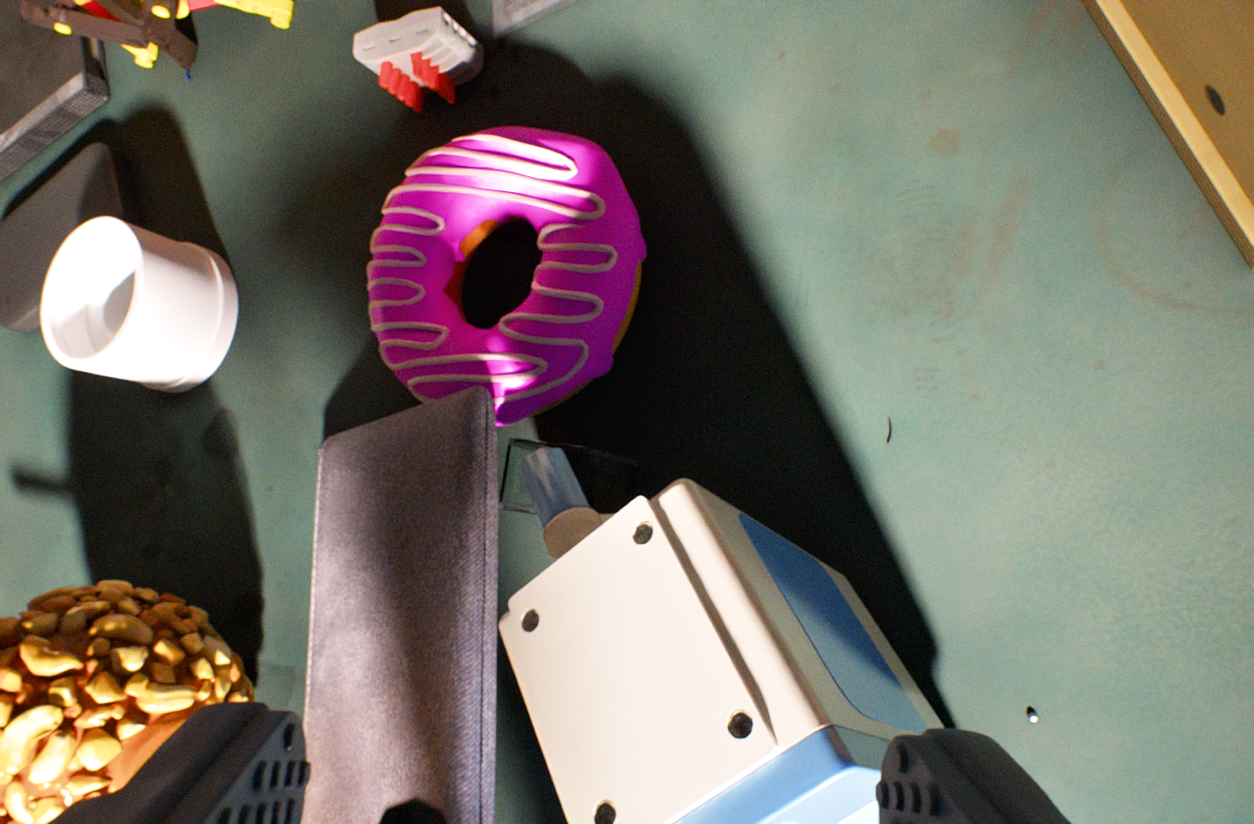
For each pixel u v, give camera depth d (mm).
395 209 310
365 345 356
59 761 274
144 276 353
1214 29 192
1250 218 218
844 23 284
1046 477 241
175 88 432
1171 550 226
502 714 306
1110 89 247
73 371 439
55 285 381
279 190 390
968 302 256
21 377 457
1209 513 224
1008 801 81
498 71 344
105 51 462
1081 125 249
